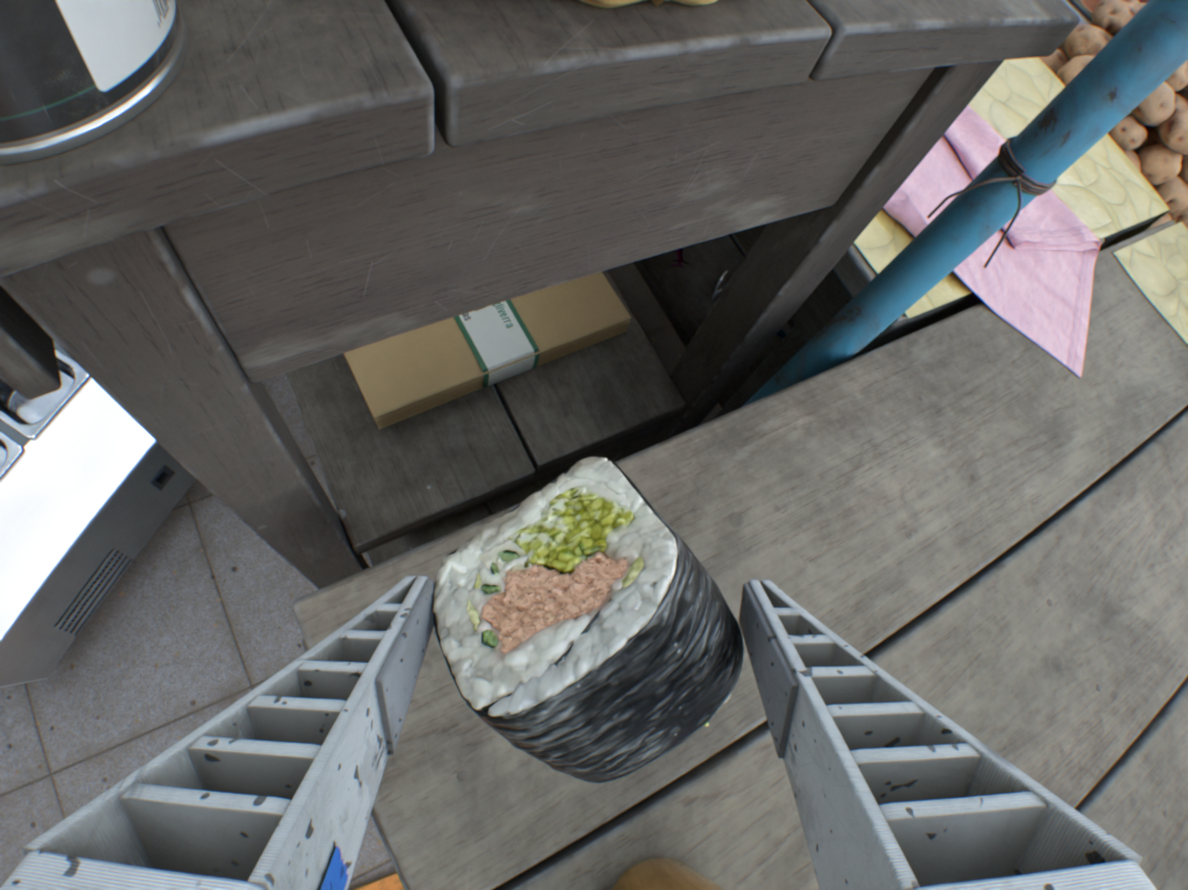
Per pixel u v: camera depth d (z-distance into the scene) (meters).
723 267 1.159
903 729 0.081
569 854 0.357
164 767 0.068
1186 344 0.660
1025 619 0.475
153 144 0.159
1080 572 0.504
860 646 0.438
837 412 0.509
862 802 0.065
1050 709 0.450
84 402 1.074
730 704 0.405
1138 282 0.678
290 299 0.280
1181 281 0.705
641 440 0.935
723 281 1.147
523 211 0.305
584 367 0.763
